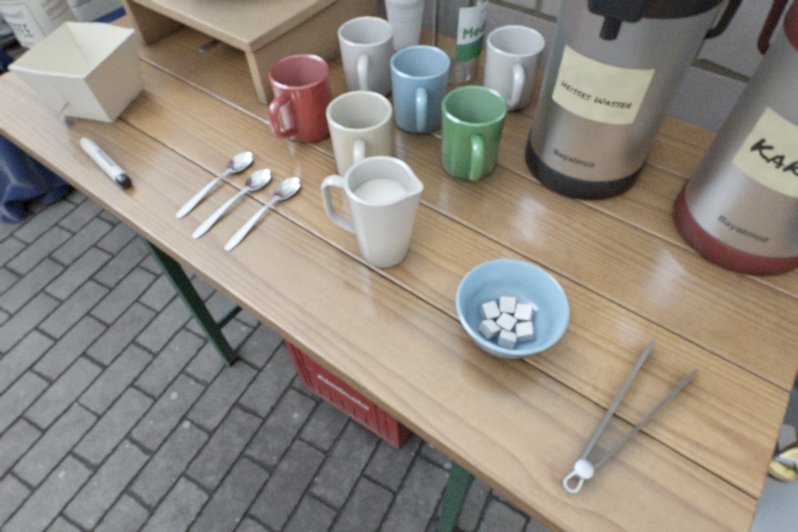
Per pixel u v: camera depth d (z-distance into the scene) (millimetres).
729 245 554
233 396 1303
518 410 481
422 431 477
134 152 717
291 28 729
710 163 546
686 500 431
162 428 1256
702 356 511
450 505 862
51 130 750
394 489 1161
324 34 804
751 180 497
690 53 500
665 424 470
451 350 520
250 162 699
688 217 585
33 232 1657
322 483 1172
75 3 1048
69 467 1204
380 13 942
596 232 612
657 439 464
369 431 1243
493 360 513
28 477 1192
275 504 1146
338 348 524
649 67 495
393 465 1193
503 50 753
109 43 773
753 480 440
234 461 1206
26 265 1574
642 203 640
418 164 691
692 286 563
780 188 480
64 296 1501
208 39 897
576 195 639
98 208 1718
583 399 486
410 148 711
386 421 1111
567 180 627
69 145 728
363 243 555
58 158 712
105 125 755
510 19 863
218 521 1127
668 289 561
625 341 523
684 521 421
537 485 440
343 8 811
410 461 1198
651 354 514
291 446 1225
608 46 490
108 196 664
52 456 1220
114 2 1107
